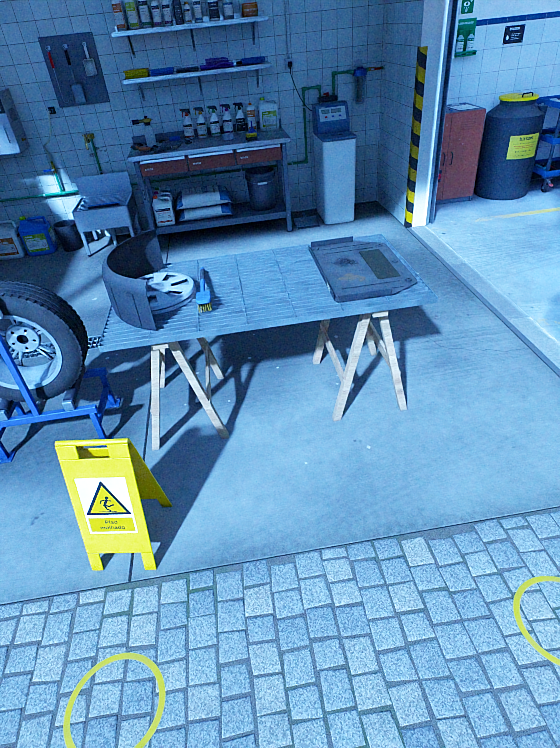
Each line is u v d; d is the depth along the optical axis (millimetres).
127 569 2012
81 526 1924
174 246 4908
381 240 2697
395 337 3227
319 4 4365
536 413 2537
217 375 3005
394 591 1840
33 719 1600
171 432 2667
